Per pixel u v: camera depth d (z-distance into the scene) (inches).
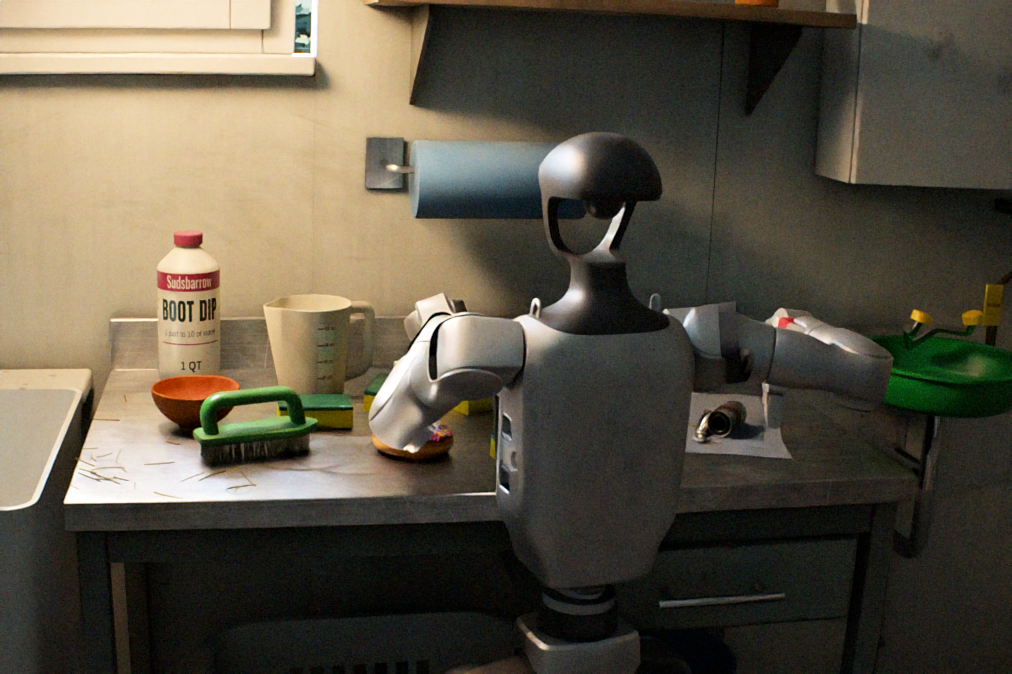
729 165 82.69
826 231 85.15
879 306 87.29
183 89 74.79
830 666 93.64
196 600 82.52
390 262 79.80
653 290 83.69
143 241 76.44
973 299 88.70
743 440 68.27
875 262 86.44
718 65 80.95
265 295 78.73
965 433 91.19
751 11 71.63
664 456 54.64
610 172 50.86
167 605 82.20
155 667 83.06
